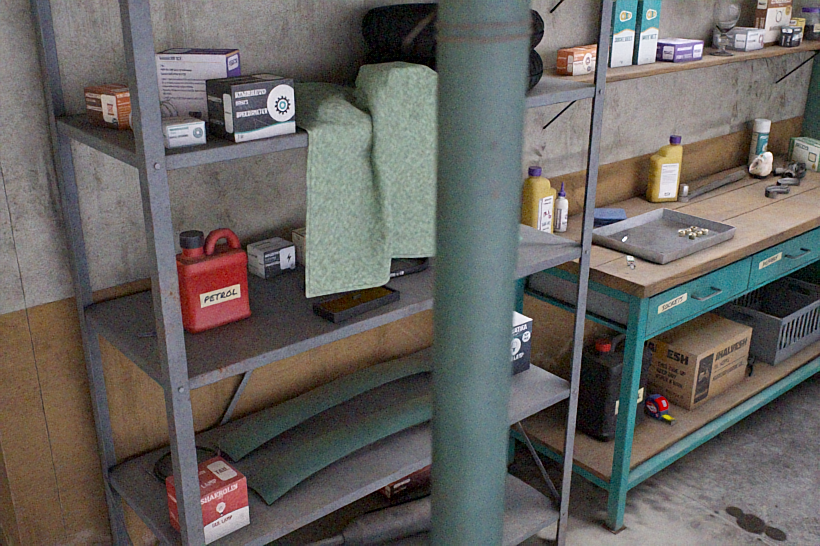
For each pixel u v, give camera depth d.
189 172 1.993
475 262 0.586
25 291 1.826
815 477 2.982
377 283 1.782
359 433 2.091
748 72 3.456
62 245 1.849
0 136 1.705
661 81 3.090
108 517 2.120
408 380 2.460
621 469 2.617
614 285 2.444
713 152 3.459
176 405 1.583
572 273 2.586
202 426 2.224
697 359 2.971
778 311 3.780
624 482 2.647
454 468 0.650
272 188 2.152
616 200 3.122
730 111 3.453
